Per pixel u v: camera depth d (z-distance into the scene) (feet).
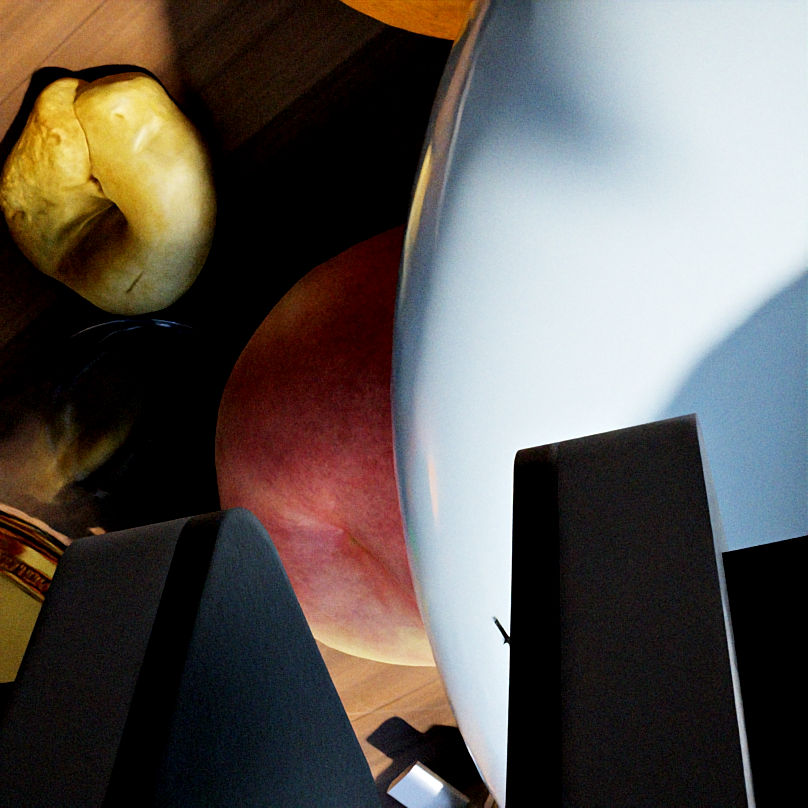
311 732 0.213
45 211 1.045
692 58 0.363
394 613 0.884
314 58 0.991
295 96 1.008
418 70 0.972
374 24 0.966
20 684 0.180
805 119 0.345
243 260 1.081
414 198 0.487
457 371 0.445
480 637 0.472
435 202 0.459
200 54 1.015
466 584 0.468
